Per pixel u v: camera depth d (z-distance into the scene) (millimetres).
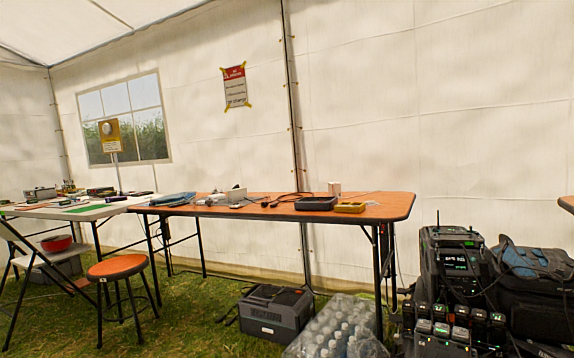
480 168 1512
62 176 3348
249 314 1632
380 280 1341
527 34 1340
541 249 1175
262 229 2234
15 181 2978
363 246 1878
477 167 1518
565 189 1369
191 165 2473
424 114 1592
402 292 1530
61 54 3051
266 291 1690
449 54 1492
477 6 1407
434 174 1617
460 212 1589
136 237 3004
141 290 2362
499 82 1417
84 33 2671
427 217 1670
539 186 1412
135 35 2518
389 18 1590
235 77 2106
